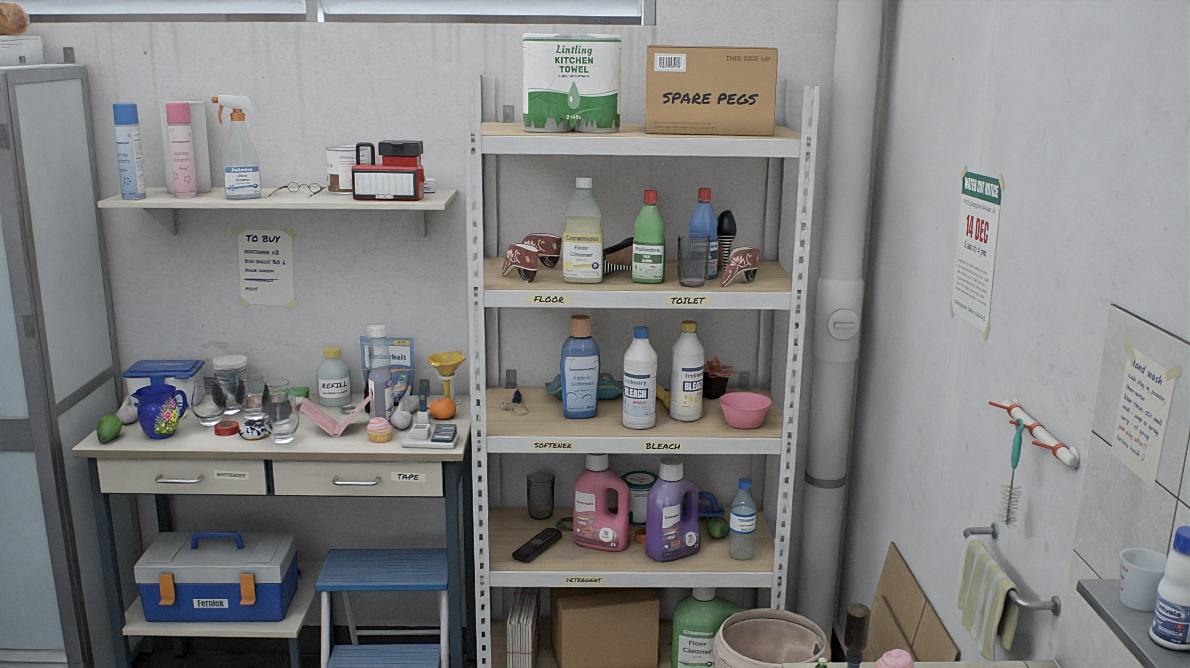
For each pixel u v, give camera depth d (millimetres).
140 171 2581
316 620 3169
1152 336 1413
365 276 2882
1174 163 1373
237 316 2907
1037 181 1801
